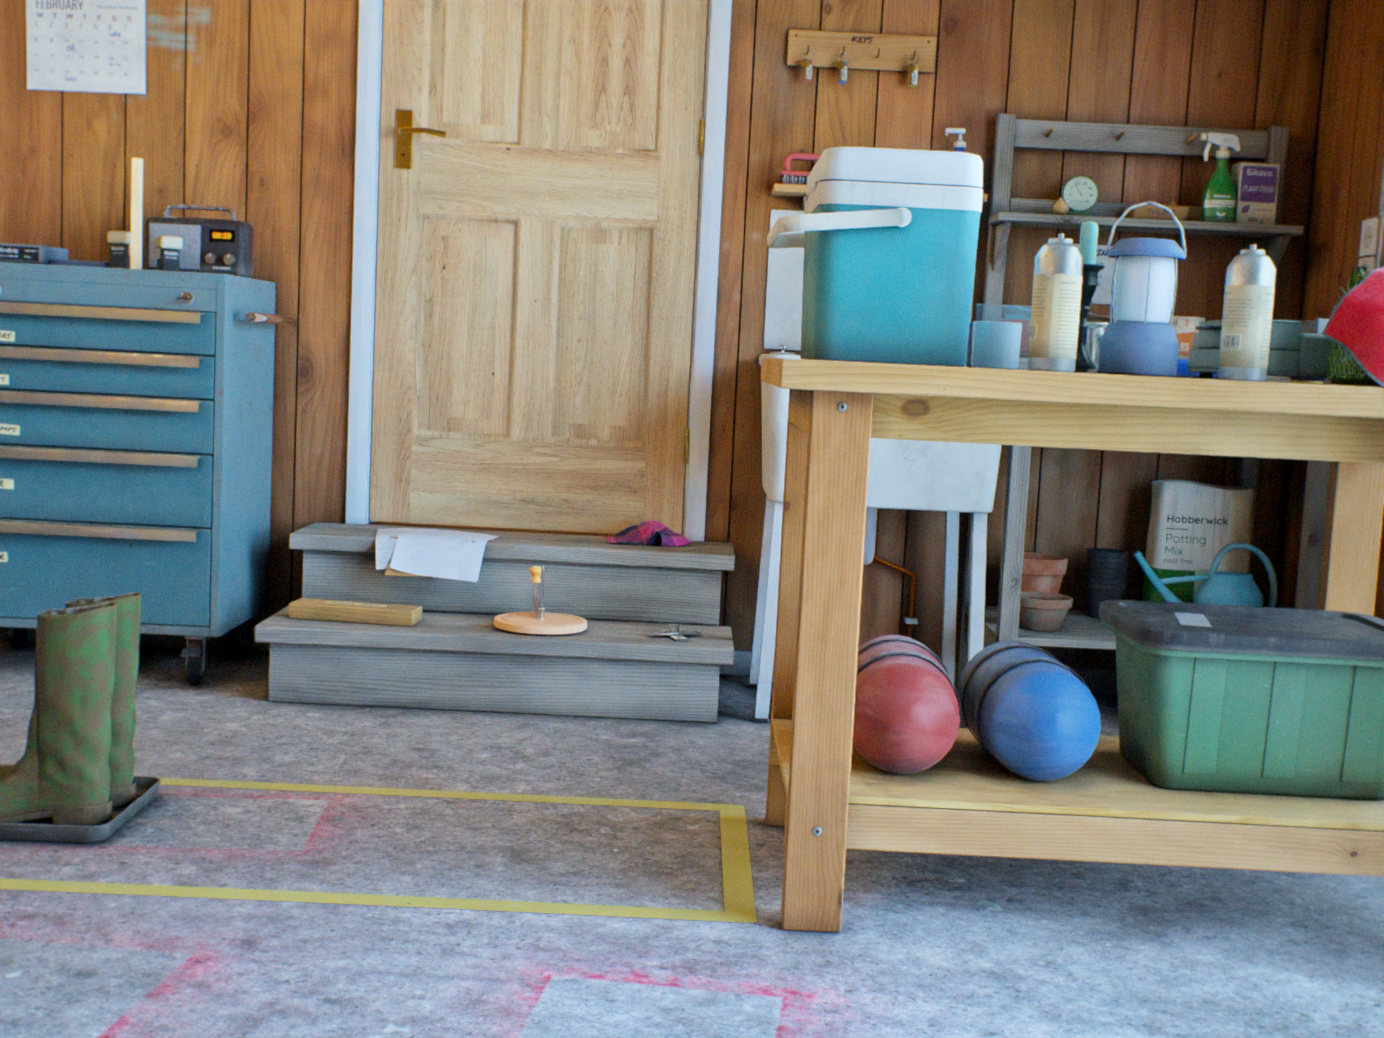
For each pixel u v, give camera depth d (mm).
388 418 4436
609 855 2848
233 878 2634
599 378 4430
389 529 4332
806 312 2749
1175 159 4369
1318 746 2657
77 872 2629
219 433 3955
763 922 2550
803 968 2366
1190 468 4451
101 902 2498
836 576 2462
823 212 2527
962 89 4350
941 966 2403
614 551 4161
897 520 4464
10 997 2135
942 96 4351
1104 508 4462
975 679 2800
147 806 3007
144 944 2336
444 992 2214
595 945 2415
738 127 4358
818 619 2469
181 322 3929
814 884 2510
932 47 4323
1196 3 4330
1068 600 4033
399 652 3892
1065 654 4503
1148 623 2677
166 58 4339
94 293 3922
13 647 4407
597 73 4349
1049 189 4376
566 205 4380
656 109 4367
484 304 4409
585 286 4405
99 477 3966
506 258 4402
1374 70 4013
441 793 3182
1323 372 2598
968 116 4357
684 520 4463
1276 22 4334
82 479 3966
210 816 2963
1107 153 4368
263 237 4385
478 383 4431
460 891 2623
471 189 4375
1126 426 2478
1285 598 4415
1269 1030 2233
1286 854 2545
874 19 4331
